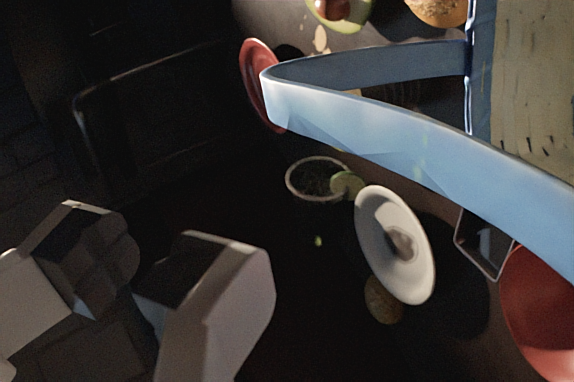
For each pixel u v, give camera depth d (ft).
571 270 0.243
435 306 1.776
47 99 3.471
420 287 1.683
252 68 2.006
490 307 1.443
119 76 2.903
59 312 0.307
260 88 2.059
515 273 1.032
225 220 3.884
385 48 0.578
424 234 1.453
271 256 3.862
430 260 1.493
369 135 0.391
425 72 0.619
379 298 1.989
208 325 0.210
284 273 3.843
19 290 0.277
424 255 1.571
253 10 1.785
